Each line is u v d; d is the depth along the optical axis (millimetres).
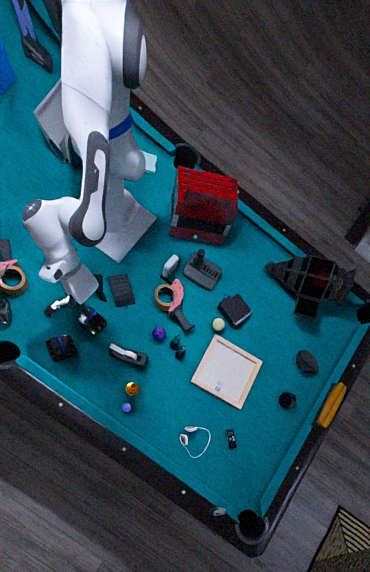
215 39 2857
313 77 3052
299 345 1672
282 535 2249
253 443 1521
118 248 1528
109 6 865
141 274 1542
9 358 1462
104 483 2047
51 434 2027
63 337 1345
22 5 1493
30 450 1985
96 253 1510
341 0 3188
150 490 2102
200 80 2769
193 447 1453
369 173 3039
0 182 1466
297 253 1720
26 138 1530
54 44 1639
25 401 2027
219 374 1540
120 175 1238
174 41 2758
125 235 1548
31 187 1494
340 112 3071
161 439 1426
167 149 1651
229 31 2899
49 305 1419
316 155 2932
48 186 1514
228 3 2923
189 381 1503
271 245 1740
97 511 2010
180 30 2784
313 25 3106
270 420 1562
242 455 1499
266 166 2784
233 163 2711
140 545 2032
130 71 907
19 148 1514
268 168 2785
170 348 1511
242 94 2850
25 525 1910
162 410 1450
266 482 1502
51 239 960
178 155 1712
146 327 1502
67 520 1964
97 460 2061
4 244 1376
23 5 1494
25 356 1323
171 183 1667
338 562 2298
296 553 2249
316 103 3023
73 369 1394
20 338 1368
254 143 2797
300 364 1613
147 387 1453
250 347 1607
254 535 1441
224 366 1554
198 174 1435
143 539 2041
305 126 2957
